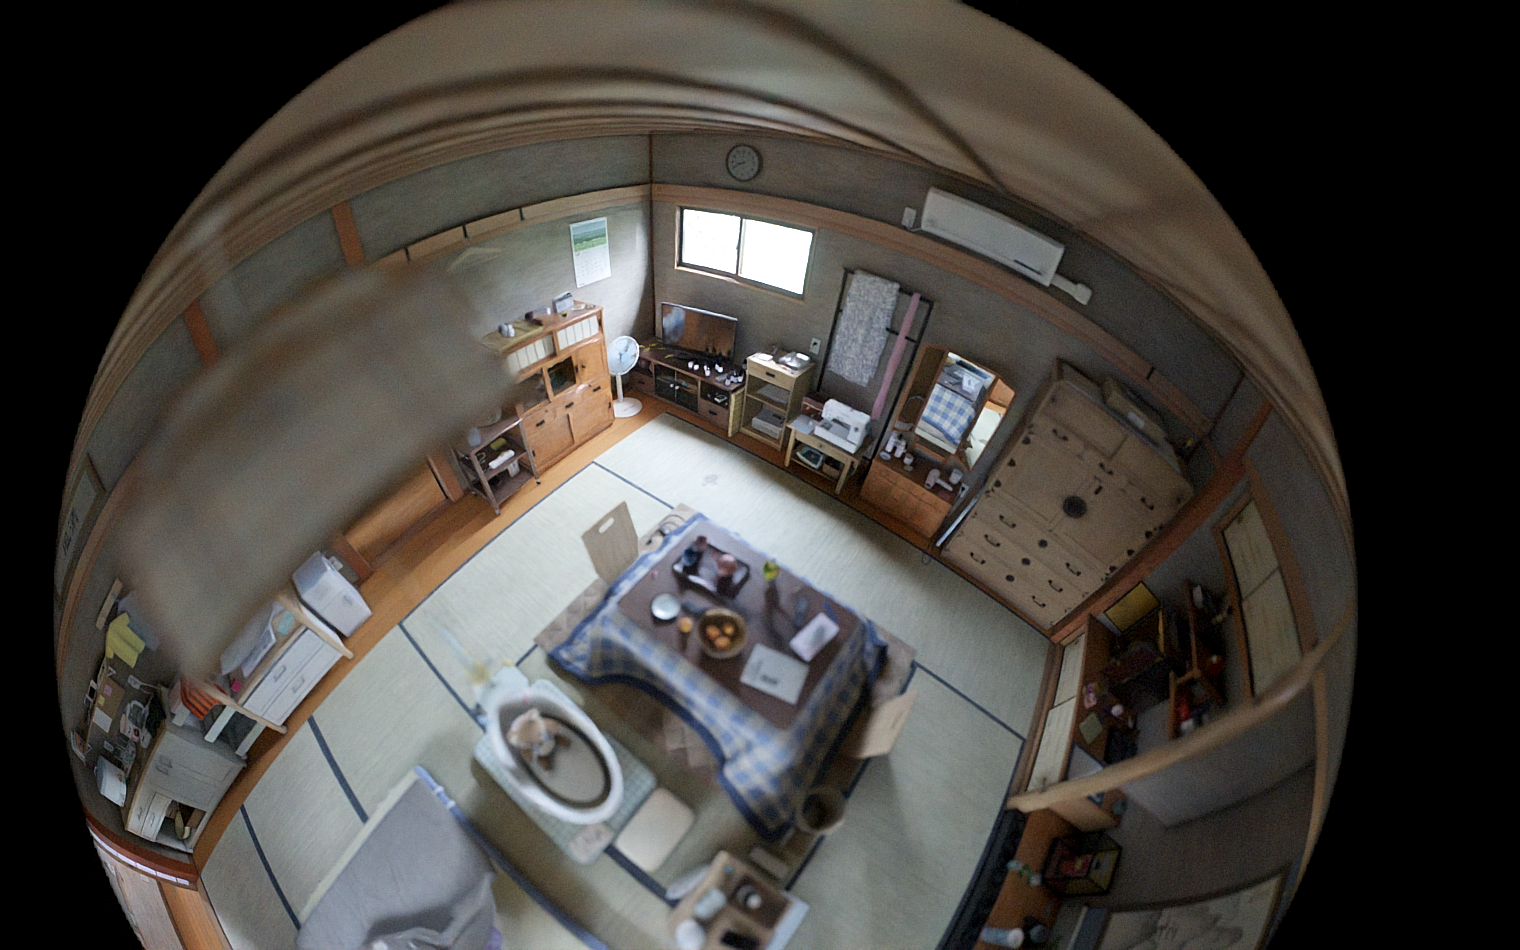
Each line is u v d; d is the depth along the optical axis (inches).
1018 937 52.39
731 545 91.55
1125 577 74.46
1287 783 17.57
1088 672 78.63
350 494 13.51
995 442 97.17
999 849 69.96
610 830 73.64
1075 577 87.11
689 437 136.68
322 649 80.39
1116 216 14.59
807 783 77.19
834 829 68.02
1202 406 47.11
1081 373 68.12
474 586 103.13
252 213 9.10
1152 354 51.04
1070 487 74.87
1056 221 46.71
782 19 4.87
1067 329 63.47
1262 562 32.36
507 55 6.63
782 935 65.99
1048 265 52.33
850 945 65.12
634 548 106.16
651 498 120.93
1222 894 21.84
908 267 79.07
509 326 87.49
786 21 5.00
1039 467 77.80
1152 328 47.12
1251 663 30.46
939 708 91.19
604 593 103.23
